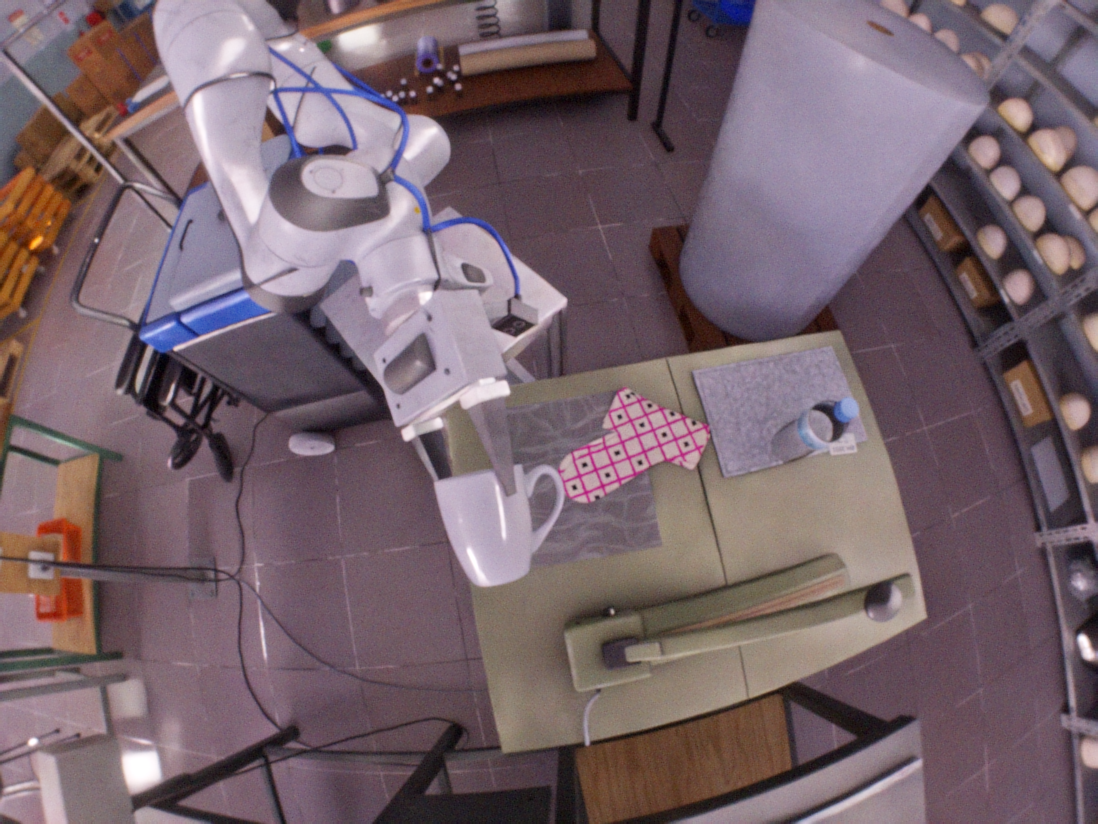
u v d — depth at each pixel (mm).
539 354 1692
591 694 558
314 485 1554
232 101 290
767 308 1327
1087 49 700
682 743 1017
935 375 1601
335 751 1046
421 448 420
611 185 1989
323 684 1305
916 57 542
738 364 711
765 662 557
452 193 2014
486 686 1306
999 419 1510
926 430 1519
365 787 1171
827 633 562
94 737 492
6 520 1519
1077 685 956
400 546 1471
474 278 420
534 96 1947
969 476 1436
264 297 369
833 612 400
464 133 2190
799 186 874
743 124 895
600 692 559
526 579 618
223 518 1517
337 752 1039
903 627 549
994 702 1084
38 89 815
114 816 419
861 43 536
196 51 235
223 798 1108
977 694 1114
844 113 644
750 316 1403
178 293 692
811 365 706
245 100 302
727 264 1281
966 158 1320
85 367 1844
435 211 1977
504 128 2187
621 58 2468
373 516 1509
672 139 2116
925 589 1304
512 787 1179
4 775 962
